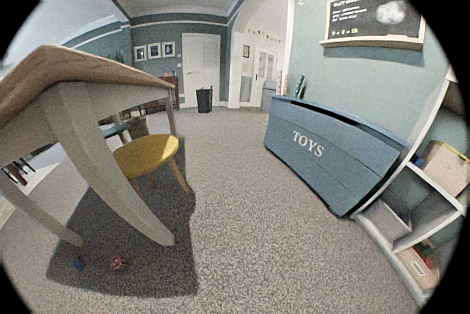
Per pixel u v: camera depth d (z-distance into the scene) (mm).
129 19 925
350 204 314
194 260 290
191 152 856
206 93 1858
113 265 187
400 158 173
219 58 2312
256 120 1788
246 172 681
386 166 174
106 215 355
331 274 199
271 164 758
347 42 273
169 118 797
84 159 83
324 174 451
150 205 451
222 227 400
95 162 94
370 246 215
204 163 743
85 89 66
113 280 165
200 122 1566
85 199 386
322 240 316
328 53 461
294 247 317
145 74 189
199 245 336
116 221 348
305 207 463
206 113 2128
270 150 928
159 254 287
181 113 2210
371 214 275
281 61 2687
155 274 229
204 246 335
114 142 1047
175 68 2186
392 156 151
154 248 301
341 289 142
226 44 2109
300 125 553
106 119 1869
